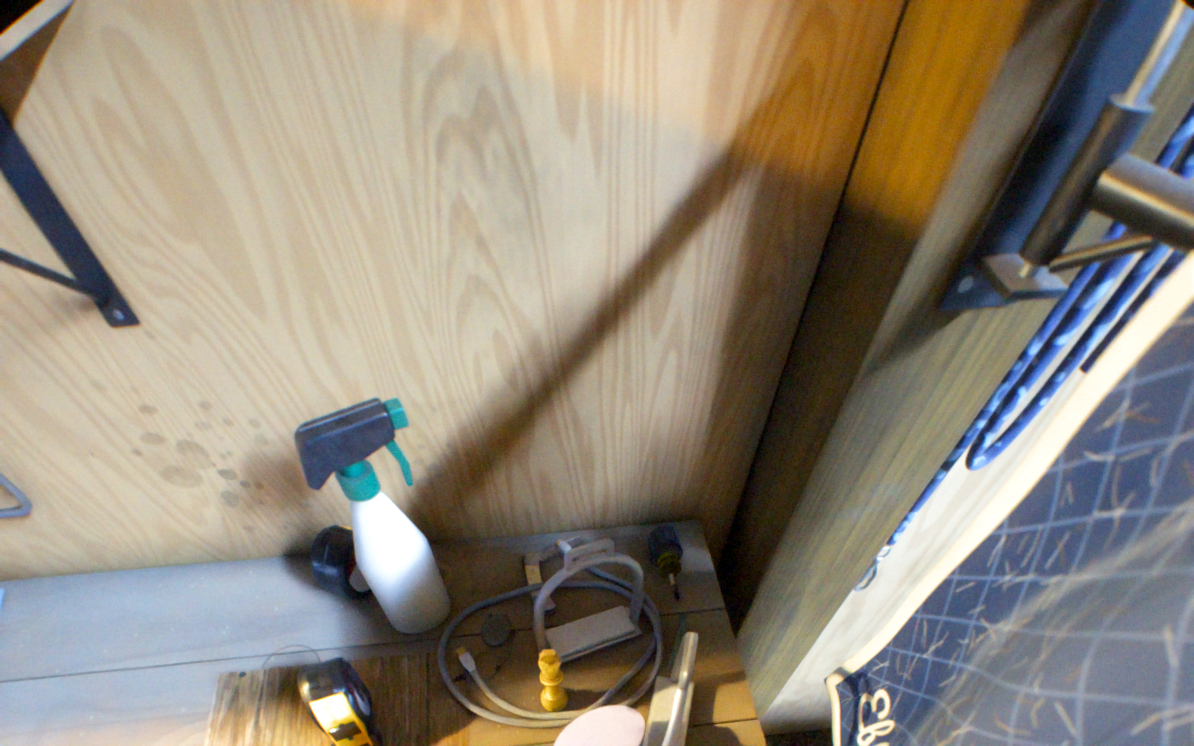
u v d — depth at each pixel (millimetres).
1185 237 272
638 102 348
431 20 305
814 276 459
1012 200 324
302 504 587
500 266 417
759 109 358
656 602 617
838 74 347
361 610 609
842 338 428
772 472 575
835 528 568
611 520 665
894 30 332
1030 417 574
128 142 330
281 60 310
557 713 537
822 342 457
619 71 334
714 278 444
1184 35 259
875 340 394
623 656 584
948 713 359
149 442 505
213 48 301
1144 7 247
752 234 421
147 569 633
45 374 442
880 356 405
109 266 385
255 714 548
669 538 607
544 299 441
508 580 630
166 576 628
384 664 576
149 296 405
